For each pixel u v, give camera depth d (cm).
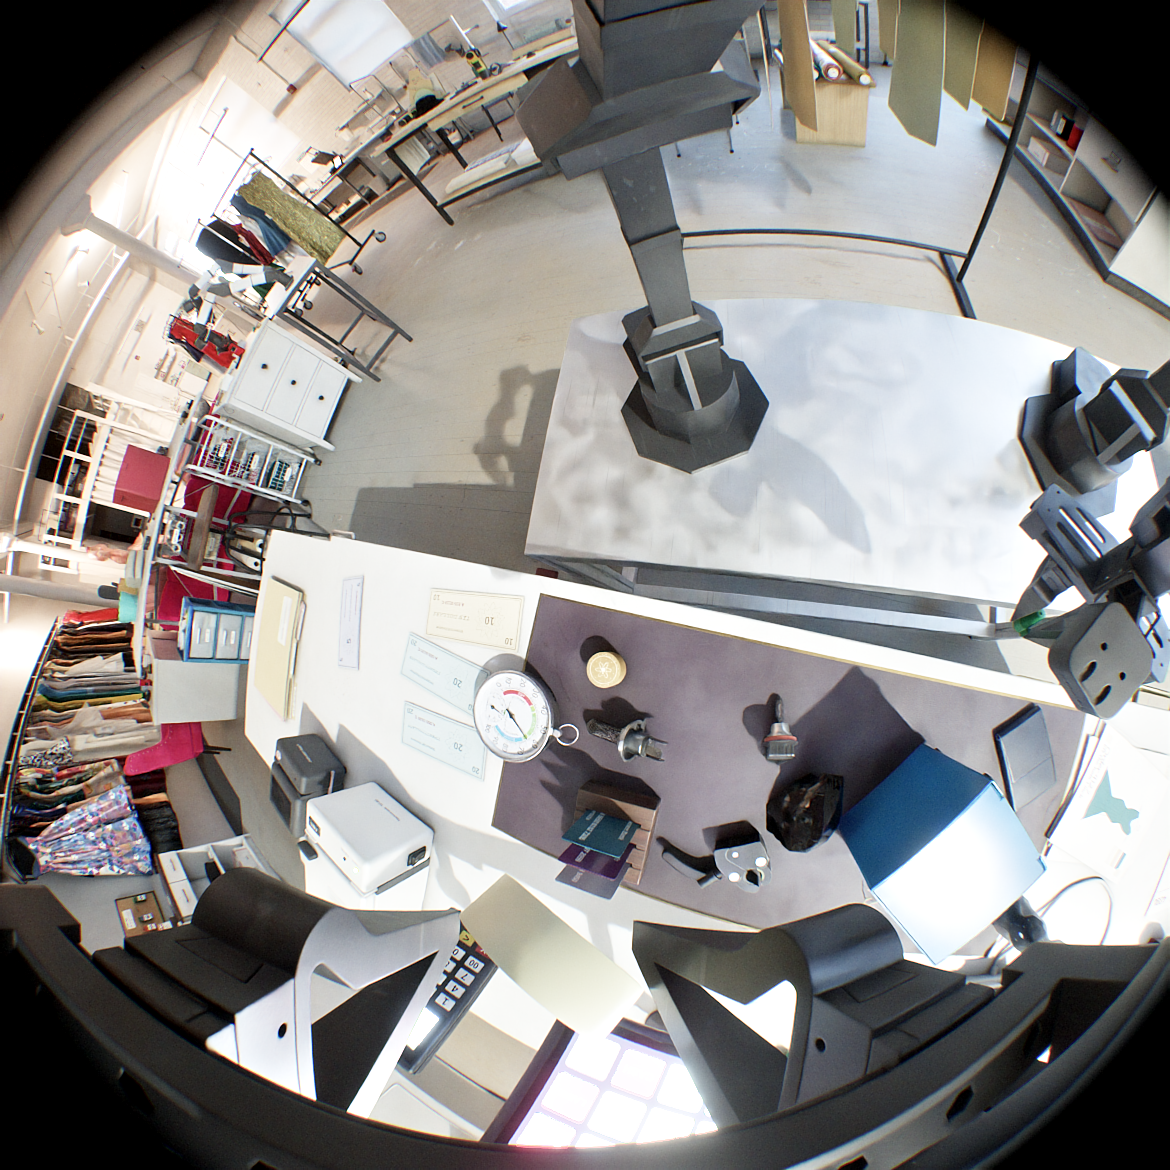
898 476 37.2
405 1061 15.2
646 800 33.0
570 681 39.2
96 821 103.2
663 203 17.6
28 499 279.0
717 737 32.9
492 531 139.4
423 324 186.7
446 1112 81.9
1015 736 20.3
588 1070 15.6
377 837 37.3
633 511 50.6
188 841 189.8
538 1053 17.0
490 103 184.4
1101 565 10.0
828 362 41.8
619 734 33.6
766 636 32.4
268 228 184.4
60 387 277.3
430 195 177.1
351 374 195.7
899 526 36.8
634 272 132.4
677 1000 5.5
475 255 182.5
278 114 162.6
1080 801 15.0
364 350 213.1
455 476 151.6
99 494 385.5
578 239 149.5
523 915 7.1
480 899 8.1
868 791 26.5
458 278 183.4
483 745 42.3
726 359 39.6
